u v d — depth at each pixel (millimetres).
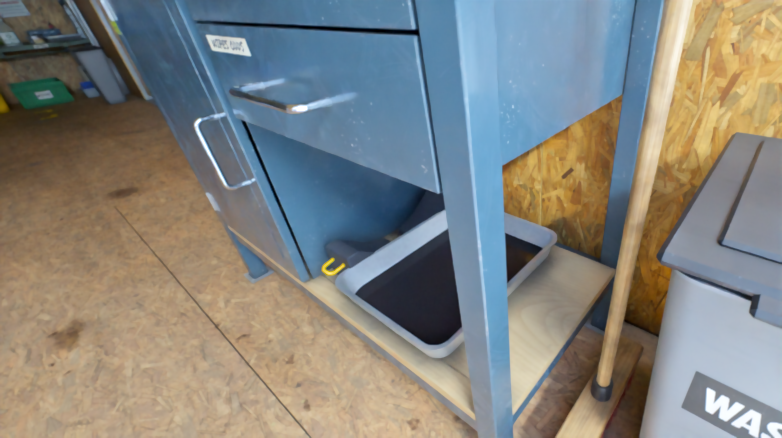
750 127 568
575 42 430
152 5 551
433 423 720
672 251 313
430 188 331
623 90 599
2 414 773
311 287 766
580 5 414
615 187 689
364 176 811
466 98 257
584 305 693
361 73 315
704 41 554
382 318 619
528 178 895
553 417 720
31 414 770
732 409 361
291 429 721
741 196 374
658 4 515
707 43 553
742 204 360
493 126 290
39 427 746
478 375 451
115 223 1417
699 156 633
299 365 844
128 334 944
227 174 735
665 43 336
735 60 542
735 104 567
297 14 333
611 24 492
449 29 237
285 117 449
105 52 3229
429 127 295
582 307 689
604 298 836
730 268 293
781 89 525
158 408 770
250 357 868
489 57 262
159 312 1005
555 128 455
